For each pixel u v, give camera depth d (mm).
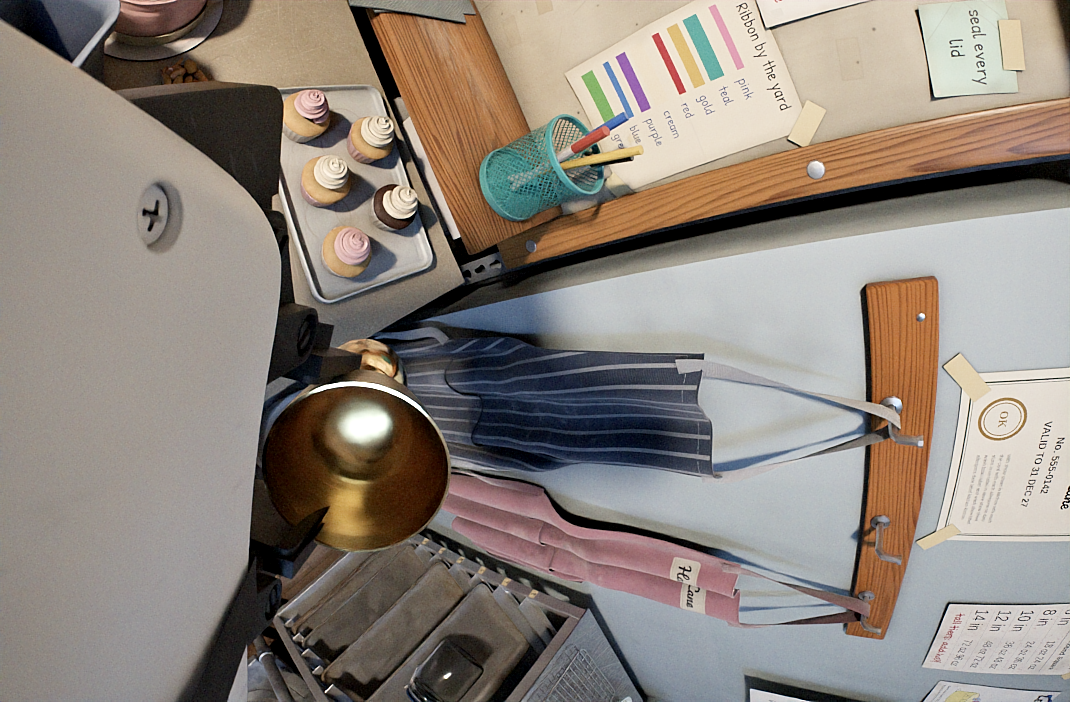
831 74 256
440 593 1051
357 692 823
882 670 427
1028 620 243
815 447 367
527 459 640
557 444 531
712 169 367
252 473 50
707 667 726
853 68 242
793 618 499
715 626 628
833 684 511
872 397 299
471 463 770
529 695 596
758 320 350
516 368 528
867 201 335
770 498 432
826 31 239
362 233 457
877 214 287
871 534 350
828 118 277
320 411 128
